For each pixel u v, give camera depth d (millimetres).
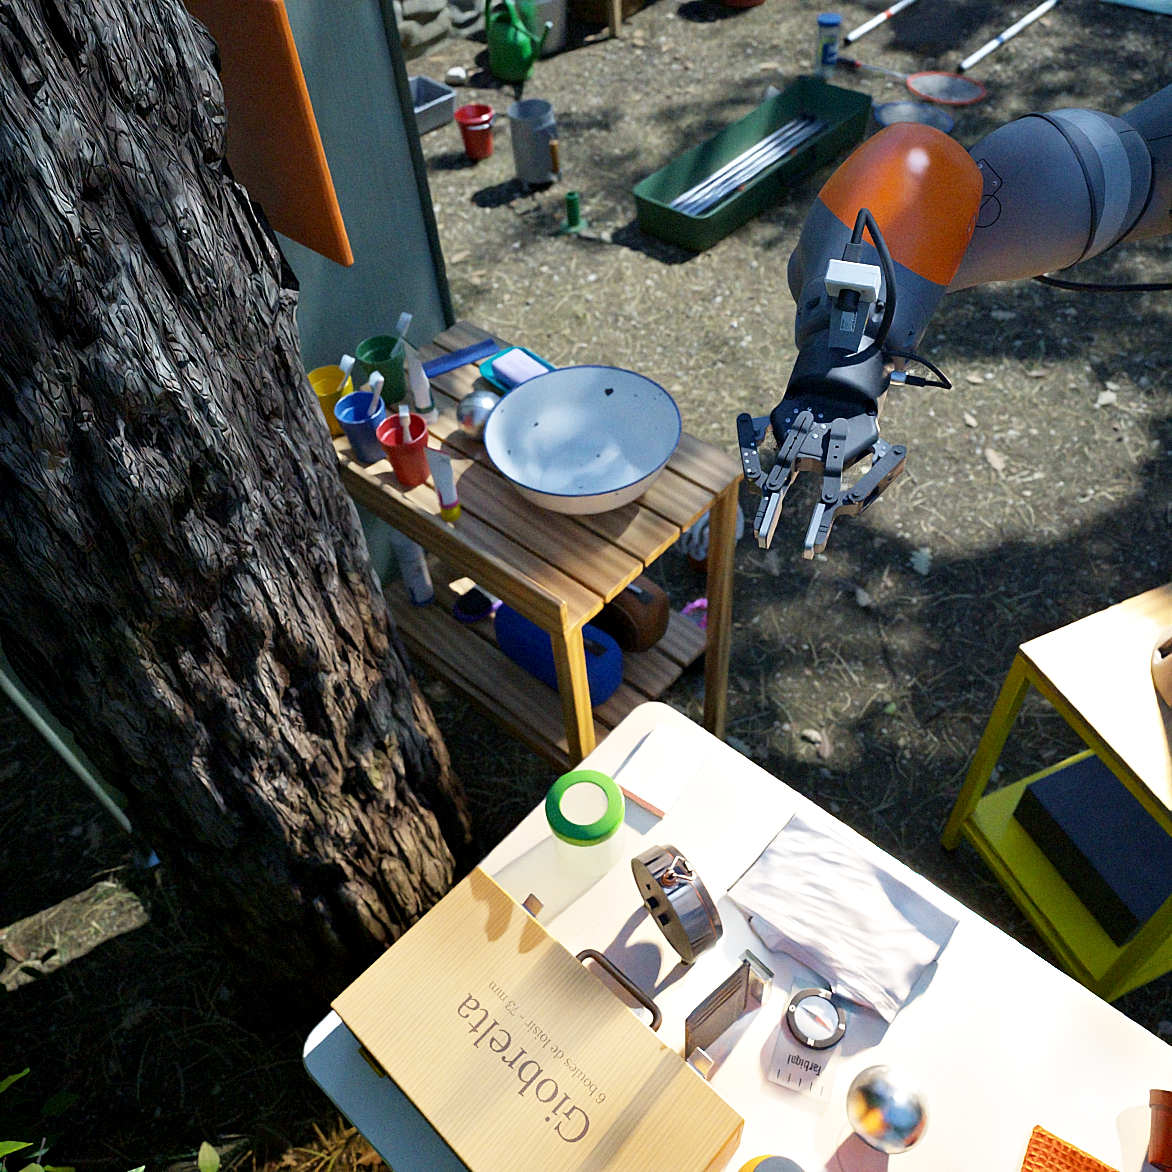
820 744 2043
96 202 698
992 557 2324
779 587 2312
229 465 868
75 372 735
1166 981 1695
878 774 1989
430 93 4003
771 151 3554
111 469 787
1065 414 2618
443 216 3484
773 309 3007
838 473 759
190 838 1192
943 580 2290
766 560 2360
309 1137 1642
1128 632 1426
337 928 1375
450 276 3247
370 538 2012
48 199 650
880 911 1062
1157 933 1358
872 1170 922
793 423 787
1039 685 1415
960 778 1971
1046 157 864
